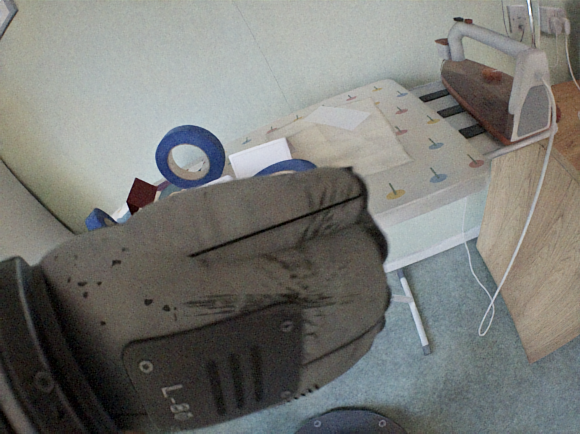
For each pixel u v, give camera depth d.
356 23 0.462
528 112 0.229
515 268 0.688
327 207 0.067
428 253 1.085
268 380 0.056
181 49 0.474
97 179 0.684
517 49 0.193
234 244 0.055
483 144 0.309
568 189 0.350
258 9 0.432
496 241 0.803
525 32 0.401
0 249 0.482
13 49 0.322
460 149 0.297
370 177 0.334
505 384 0.615
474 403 0.638
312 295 0.061
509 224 0.678
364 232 0.078
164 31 0.436
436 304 0.961
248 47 0.493
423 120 0.363
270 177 0.067
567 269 0.394
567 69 0.440
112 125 0.574
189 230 0.052
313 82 0.565
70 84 0.463
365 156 0.363
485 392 0.641
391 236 0.993
